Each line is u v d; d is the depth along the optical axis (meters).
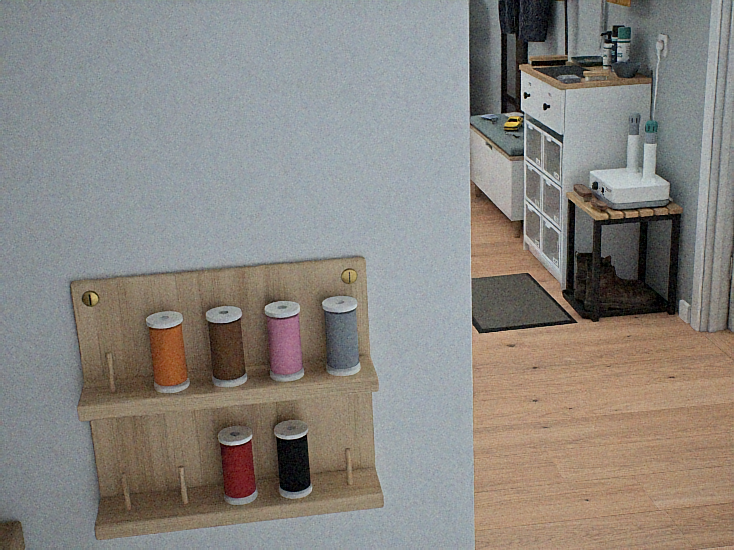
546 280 4.600
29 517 0.797
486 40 6.867
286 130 0.729
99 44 0.694
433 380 0.807
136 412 0.726
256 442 0.793
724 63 3.653
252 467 0.770
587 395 3.517
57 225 0.728
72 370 0.764
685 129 3.962
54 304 0.746
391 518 0.841
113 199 0.728
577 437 3.246
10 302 0.742
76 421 0.777
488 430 3.313
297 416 0.791
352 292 0.764
